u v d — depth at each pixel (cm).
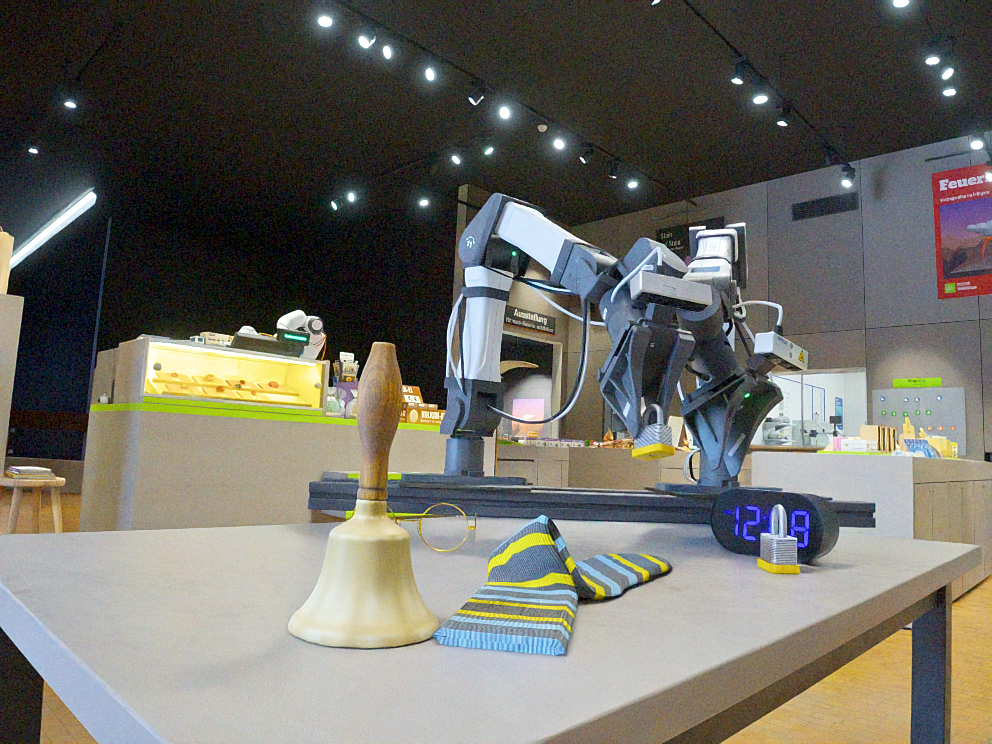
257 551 61.3
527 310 1062.6
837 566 66.6
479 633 34.9
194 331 1288.1
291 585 47.8
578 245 91.7
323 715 25.1
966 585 444.9
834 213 852.4
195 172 979.6
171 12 601.1
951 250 752.9
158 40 646.0
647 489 121.4
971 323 734.5
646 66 662.0
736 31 597.0
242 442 288.7
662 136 808.9
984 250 729.7
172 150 904.5
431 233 1030.5
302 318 452.5
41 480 289.5
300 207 1115.2
